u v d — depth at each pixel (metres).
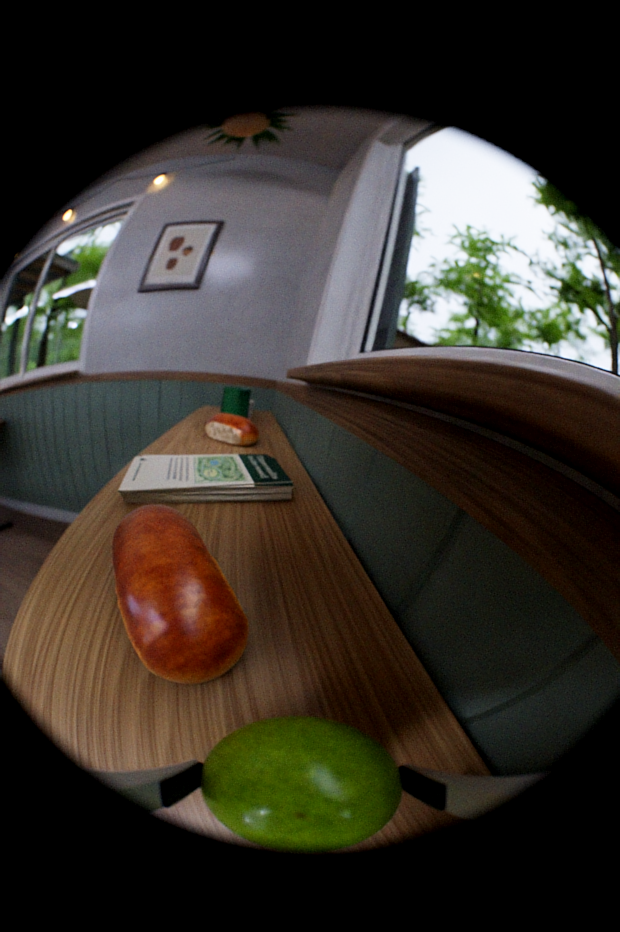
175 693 0.061
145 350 0.680
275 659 0.102
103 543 0.129
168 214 0.324
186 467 0.248
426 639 0.121
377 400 0.217
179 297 0.623
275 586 0.156
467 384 0.066
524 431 0.052
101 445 0.766
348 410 0.265
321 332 0.412
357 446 0.244
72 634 0.052
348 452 0.264
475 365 0.061
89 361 0.567
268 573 0.166
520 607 0.067
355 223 0.283
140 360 0.691
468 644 0.089
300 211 0.531
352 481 0.251
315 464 0.372
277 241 0.612
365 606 0.153
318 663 0.104
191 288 0.612
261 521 0.229
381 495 0.196
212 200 0.362
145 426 0.828
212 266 0.598
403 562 0.160
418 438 0.153
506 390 0.051
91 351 0.550
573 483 0.053
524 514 0.076
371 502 0.211
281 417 0.740
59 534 0.696
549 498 0.063
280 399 0.802
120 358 0.643
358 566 0.196
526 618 0.062
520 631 0.062
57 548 0.093
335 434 0.303
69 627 0.054
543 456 0.071
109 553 0.124
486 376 0.057
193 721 0.050
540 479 0.069
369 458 0.220
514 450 0.086
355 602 0.156
